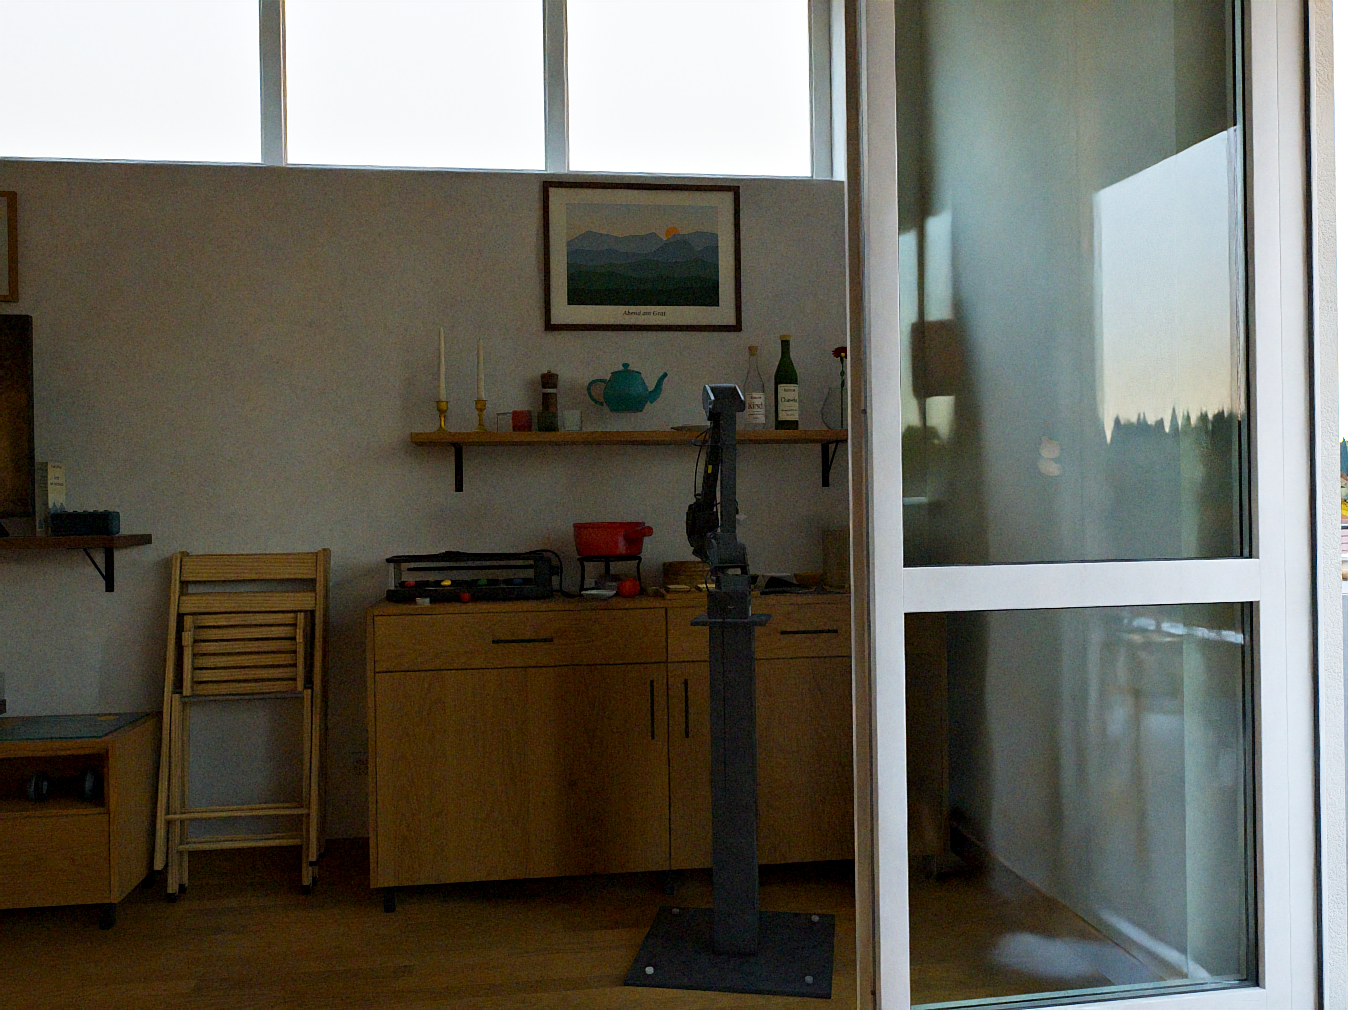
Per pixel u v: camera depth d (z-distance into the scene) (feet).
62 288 10.441
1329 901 7.214
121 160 11.108
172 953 8.702
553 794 9.581
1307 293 6.990
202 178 10.610
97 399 10.482
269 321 10.691
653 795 9.696
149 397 10.544
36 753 9.102
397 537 10.849
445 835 9.458
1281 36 6.968
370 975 8.233
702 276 11.207
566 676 9.597
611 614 9.649
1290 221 6.975
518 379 11.007
